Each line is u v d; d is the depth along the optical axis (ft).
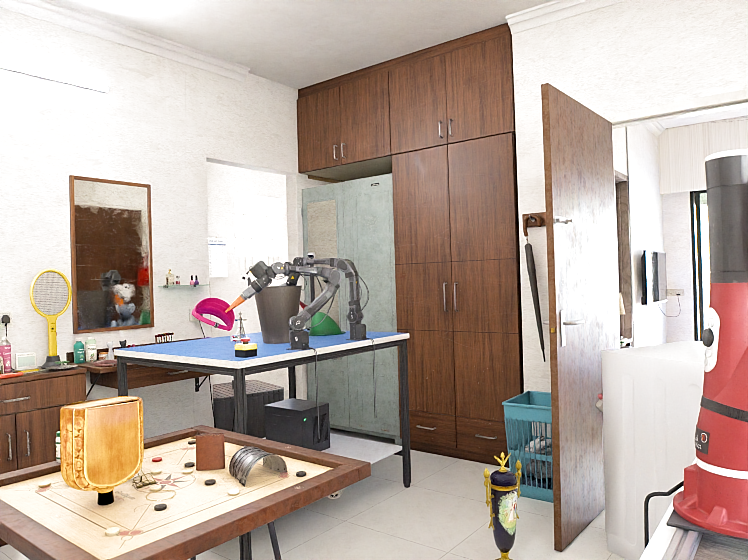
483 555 8.041
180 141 12.355
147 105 11.745
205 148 12.868
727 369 2.981
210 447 5.743
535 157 11.204
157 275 11.842
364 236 13.886
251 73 13.969
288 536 8.848
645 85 9.932
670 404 7.083
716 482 2.979
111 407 4.779
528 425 10.022
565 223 8.305
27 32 9.899
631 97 10.081
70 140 10.480
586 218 9.051
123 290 11.189
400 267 13.162
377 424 13.723
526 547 8.232
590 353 9.035
